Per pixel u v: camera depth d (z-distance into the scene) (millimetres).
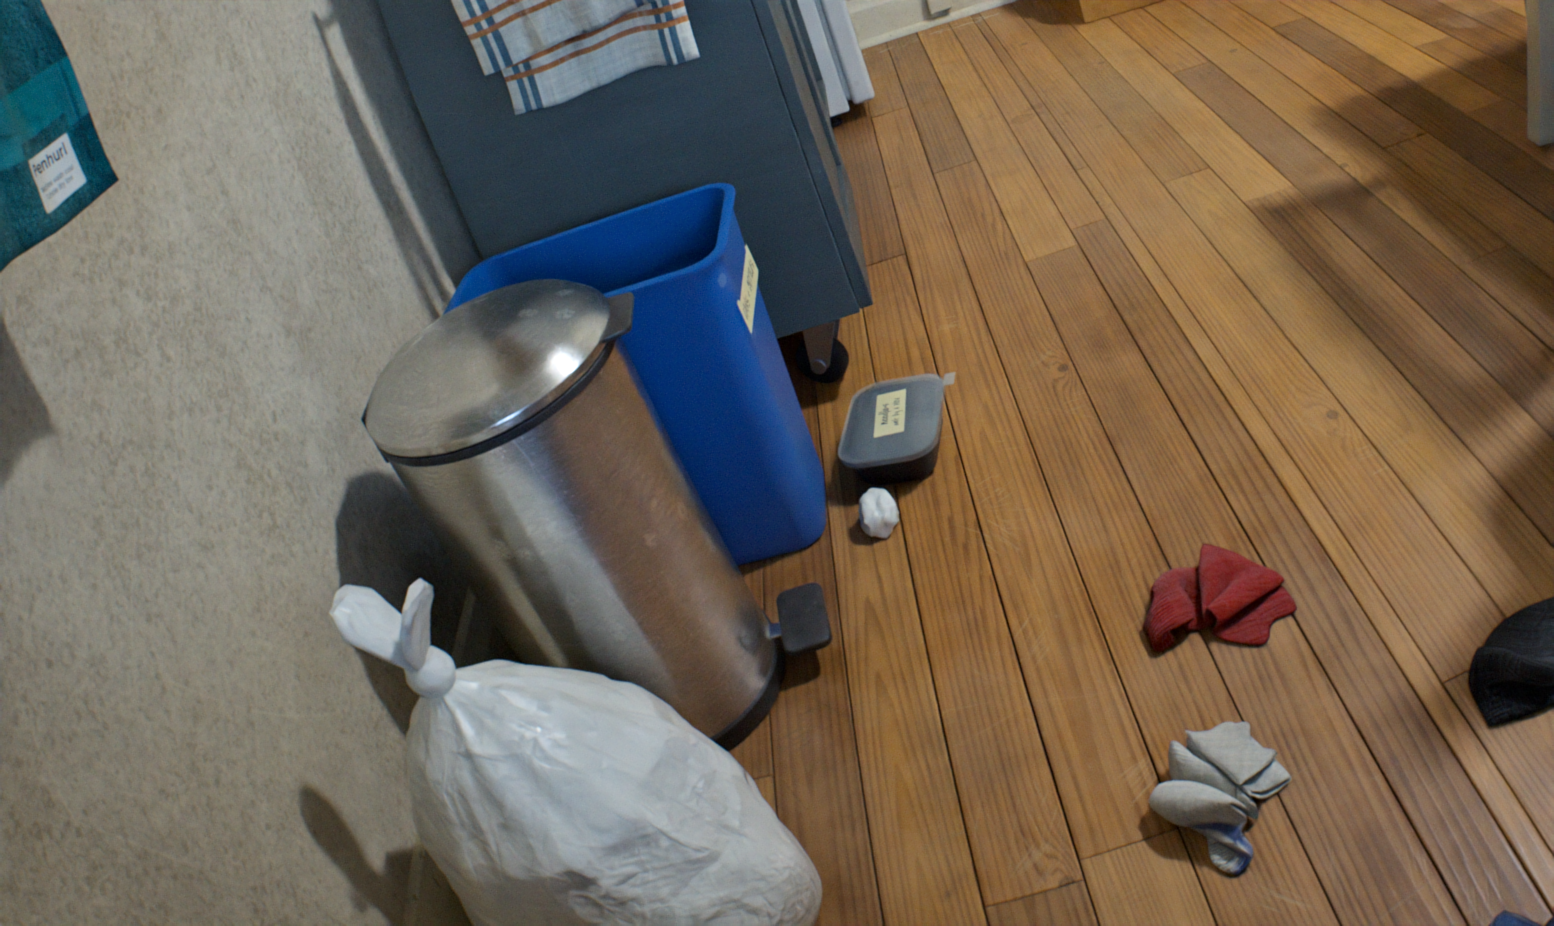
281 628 718
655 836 653
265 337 855
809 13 2338
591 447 860
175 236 747
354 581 865
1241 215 1663
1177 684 938
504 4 1151
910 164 2163
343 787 698
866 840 853
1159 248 1642
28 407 497
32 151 451
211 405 734
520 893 609
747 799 747
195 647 594
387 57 1313
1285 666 921
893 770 922
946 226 1887
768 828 740
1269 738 854
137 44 738
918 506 1262
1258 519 1101
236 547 701
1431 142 1702
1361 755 808
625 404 904
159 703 523
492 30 1151
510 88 1219
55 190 467
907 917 770
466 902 646
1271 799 796
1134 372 1388
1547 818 686
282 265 923
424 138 1377
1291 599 987
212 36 876
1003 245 1775
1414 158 1672
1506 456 1065
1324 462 1147
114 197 666
